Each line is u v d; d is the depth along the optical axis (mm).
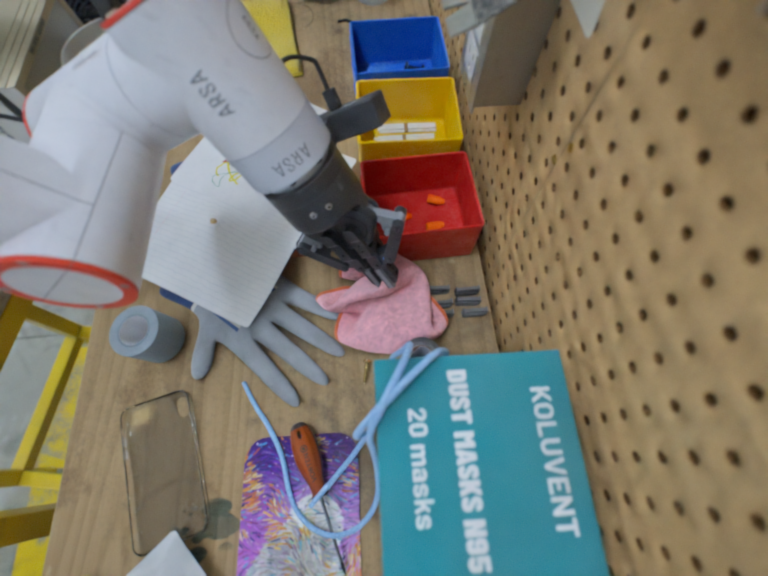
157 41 232
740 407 176
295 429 421
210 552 400
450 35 259
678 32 193
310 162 307
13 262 223
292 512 411
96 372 466
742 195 167
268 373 456
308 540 402
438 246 497
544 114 337
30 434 1042
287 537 403
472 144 558
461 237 483
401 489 255
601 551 243
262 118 274
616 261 256
